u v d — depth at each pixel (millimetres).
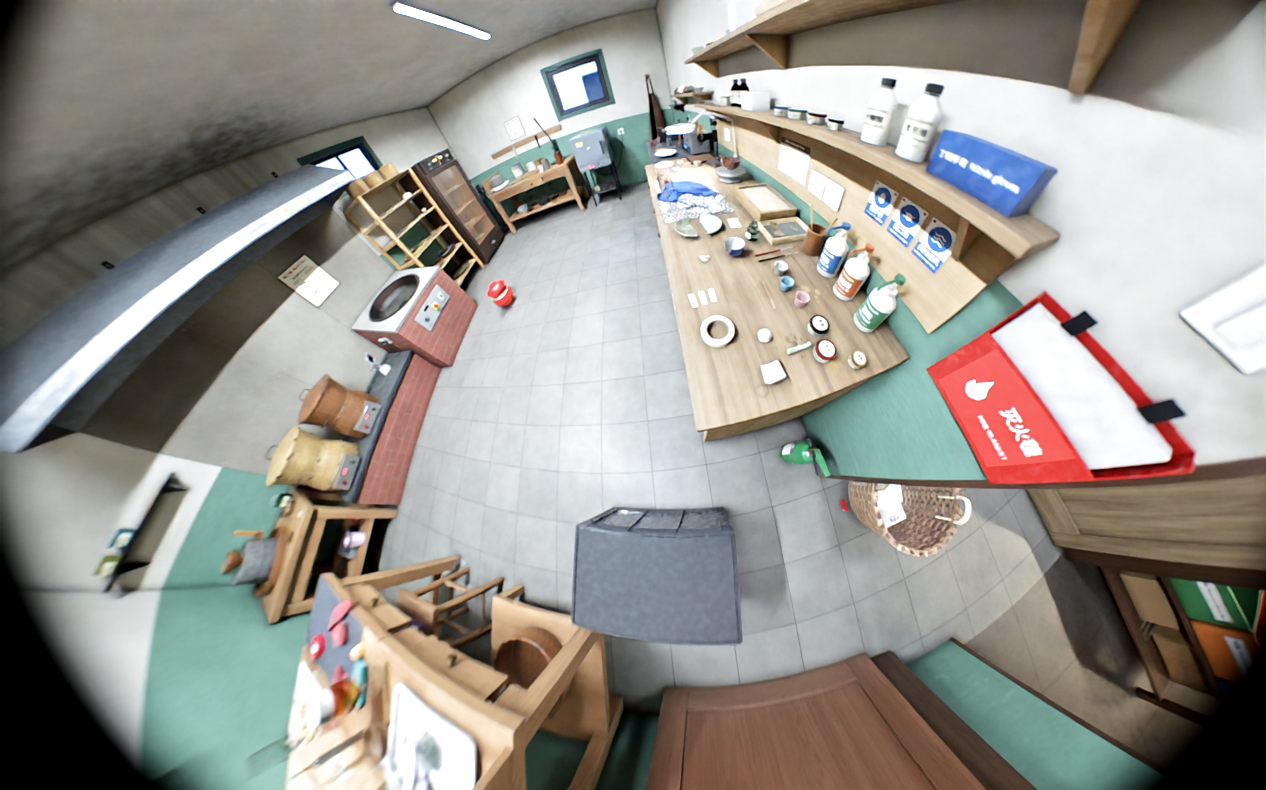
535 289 2200
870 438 490
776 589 477
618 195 3376
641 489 933
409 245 1869
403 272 1651
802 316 529
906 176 218
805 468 825
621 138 2970
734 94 806
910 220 313
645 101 2573
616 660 333
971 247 193
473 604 456
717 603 338
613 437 1151
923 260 299
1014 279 131
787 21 309
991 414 143
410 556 568
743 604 464
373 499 651
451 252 2265
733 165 1044
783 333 512
